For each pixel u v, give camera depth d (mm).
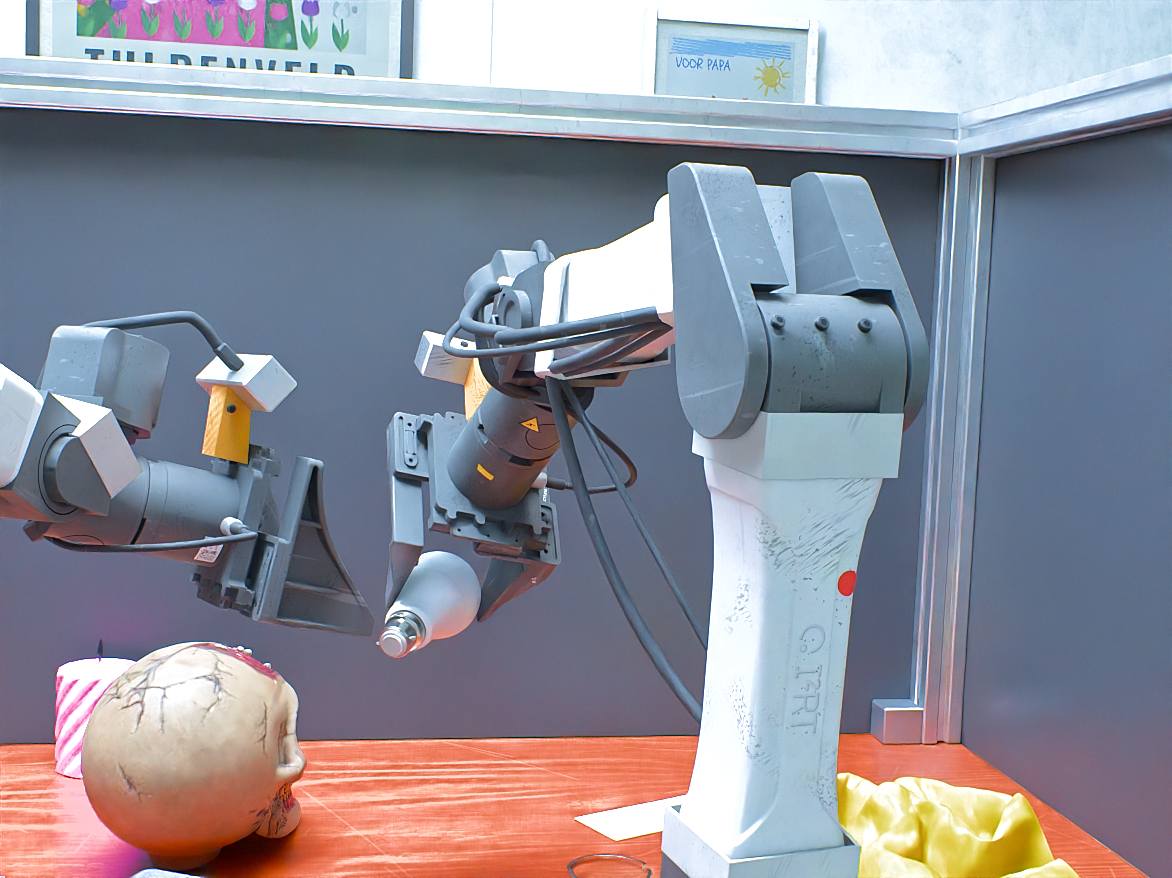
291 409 1379
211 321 1360
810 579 638
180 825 1038
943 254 1453
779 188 693
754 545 637
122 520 865
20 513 792
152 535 878
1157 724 1135
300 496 891
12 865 1084
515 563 1009
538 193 1398
